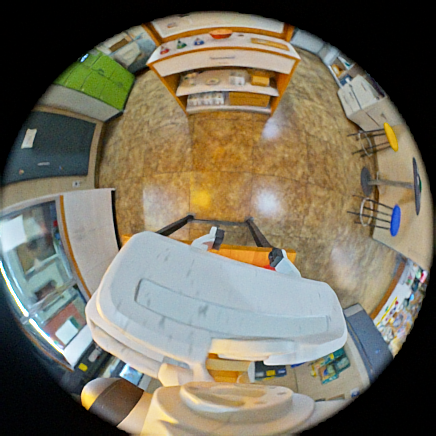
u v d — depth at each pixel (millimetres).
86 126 684
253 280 79
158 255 75
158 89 870
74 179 905
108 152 1224
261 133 979
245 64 276
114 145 1185
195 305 59
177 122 1041
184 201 1295
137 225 1466
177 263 75
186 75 503
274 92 521
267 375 1518
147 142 1144
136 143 1157
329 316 58
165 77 398
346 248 1136
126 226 1502
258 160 1074
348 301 1365
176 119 1029
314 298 73
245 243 1331
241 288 72
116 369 600
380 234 726
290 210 1162
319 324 55
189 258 81
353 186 899
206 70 499
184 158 1164
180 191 1270
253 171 1115
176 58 212
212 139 1071
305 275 1337
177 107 974
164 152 1165
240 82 508
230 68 461
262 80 435
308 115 774
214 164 1147
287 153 998
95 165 1214
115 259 62
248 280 78
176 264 74
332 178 959
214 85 571
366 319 795
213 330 50
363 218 962
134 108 985
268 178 1111
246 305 63
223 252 431
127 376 1099
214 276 75
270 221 1227
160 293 59
